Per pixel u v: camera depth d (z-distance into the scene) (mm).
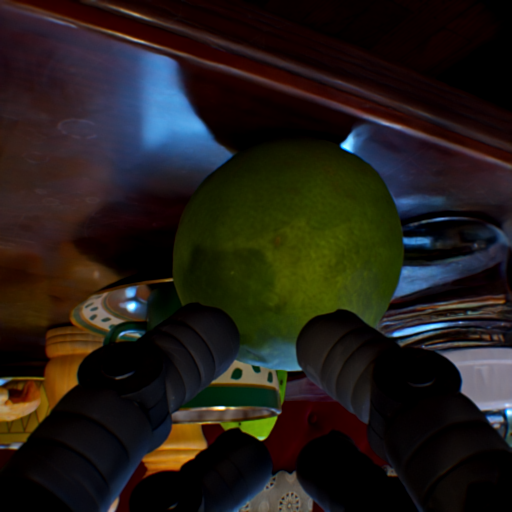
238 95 186
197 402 295
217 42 177
